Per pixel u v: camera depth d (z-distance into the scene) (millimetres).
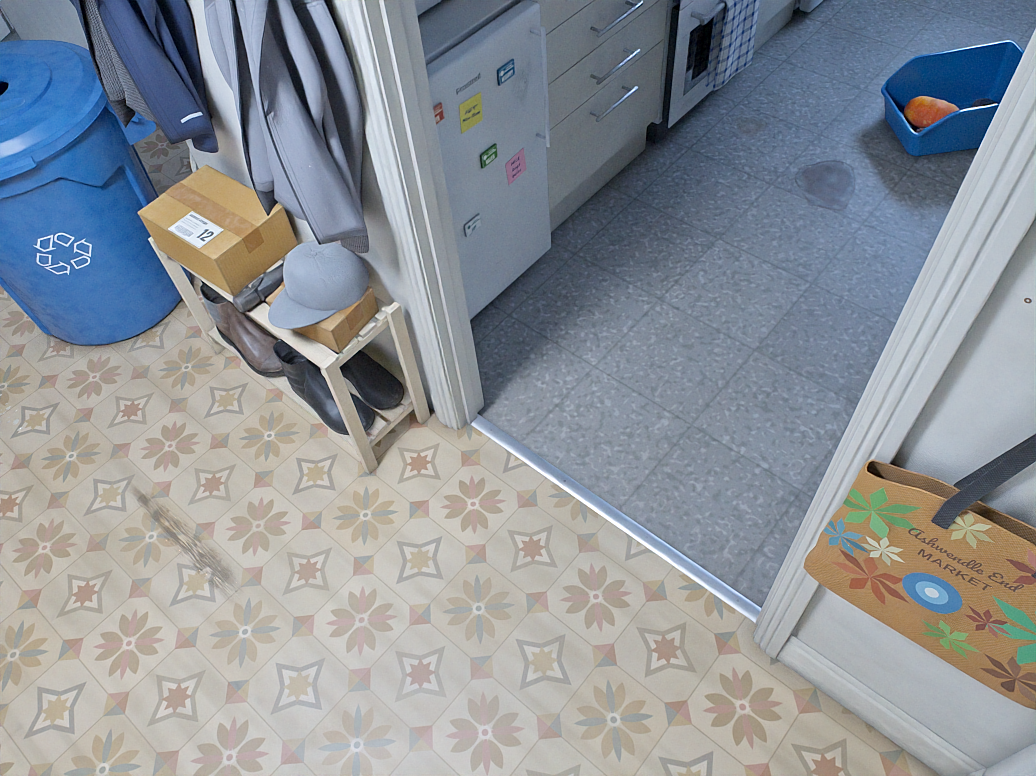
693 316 2433
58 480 2246
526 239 2440
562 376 2335
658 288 2510
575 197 2699
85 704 1874
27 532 2155
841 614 1528
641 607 1916
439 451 2214
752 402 2236
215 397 2380
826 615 1568
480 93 1935
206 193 2027
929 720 1569
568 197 2663
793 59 3170
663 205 2730
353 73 1396
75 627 1987
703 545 1997
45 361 2511
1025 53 724
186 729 1824
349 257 1814
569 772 1716
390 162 1523
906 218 2613
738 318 2416
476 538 2052
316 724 1811
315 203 1521
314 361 1849
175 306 2612
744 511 2044
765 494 2068
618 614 1910
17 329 2601
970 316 890
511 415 2268
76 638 1970
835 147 2843
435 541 2055
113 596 2029
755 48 3207
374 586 1995
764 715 1755
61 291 2310
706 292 2486
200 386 2409
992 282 845
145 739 1818
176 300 2589
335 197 1531
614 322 2441
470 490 2135
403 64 1384
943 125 2657
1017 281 843
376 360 2340
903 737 1662
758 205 2697
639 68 2515
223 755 1786
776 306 2434
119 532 2136
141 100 1758
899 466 1150
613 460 2158
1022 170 752
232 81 1415
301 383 2141
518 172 2226
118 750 1808
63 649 1956
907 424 1062
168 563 2072
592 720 1774
